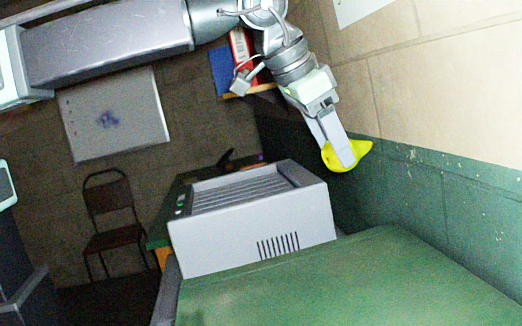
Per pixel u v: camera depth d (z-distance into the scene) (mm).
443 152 503
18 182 2665
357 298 493
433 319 398
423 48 483
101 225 2809
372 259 590
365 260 593
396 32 543
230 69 2186
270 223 864
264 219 860
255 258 873
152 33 418
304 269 618
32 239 2752
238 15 427
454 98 444
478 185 433
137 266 2900
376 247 628
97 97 2637
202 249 854
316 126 589
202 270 862
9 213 729
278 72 493
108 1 2539
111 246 2335
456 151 469
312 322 465
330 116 501
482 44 360
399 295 470
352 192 971
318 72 474
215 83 2181
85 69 413
